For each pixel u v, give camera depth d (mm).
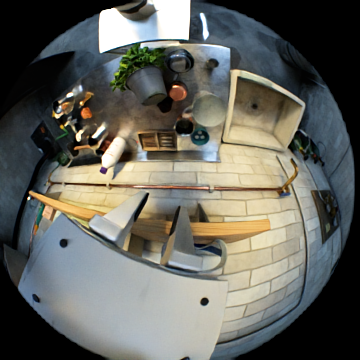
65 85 668
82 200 520
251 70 538
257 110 548
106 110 429
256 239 319
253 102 510
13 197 392
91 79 271
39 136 632
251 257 285
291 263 197
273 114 513
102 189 547
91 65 571
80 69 559
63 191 588
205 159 566
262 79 244
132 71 208
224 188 437
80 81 261
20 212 440
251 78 268
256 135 628
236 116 646
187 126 471
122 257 54
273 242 289
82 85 283
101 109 420
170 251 70
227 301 205
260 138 605
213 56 200
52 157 962
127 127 520
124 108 428
